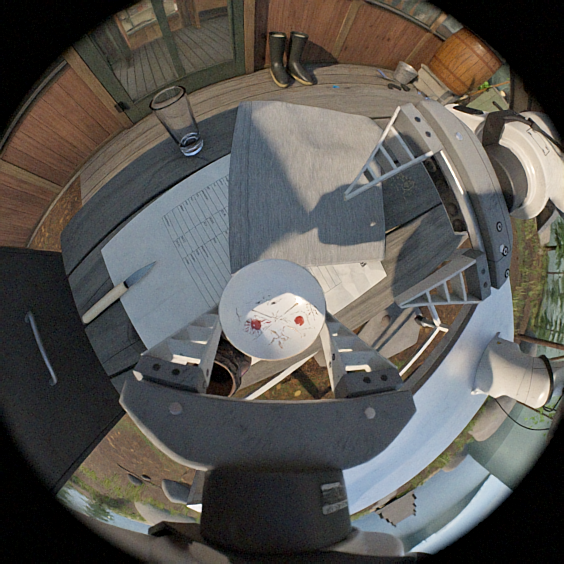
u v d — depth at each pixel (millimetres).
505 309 273
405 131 84
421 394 240
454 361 247
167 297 219
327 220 228
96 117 490
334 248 232
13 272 94
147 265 206
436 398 246
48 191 583
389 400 69
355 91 235
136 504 1040
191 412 58
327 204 226
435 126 67
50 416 80
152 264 206
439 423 256
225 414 61
